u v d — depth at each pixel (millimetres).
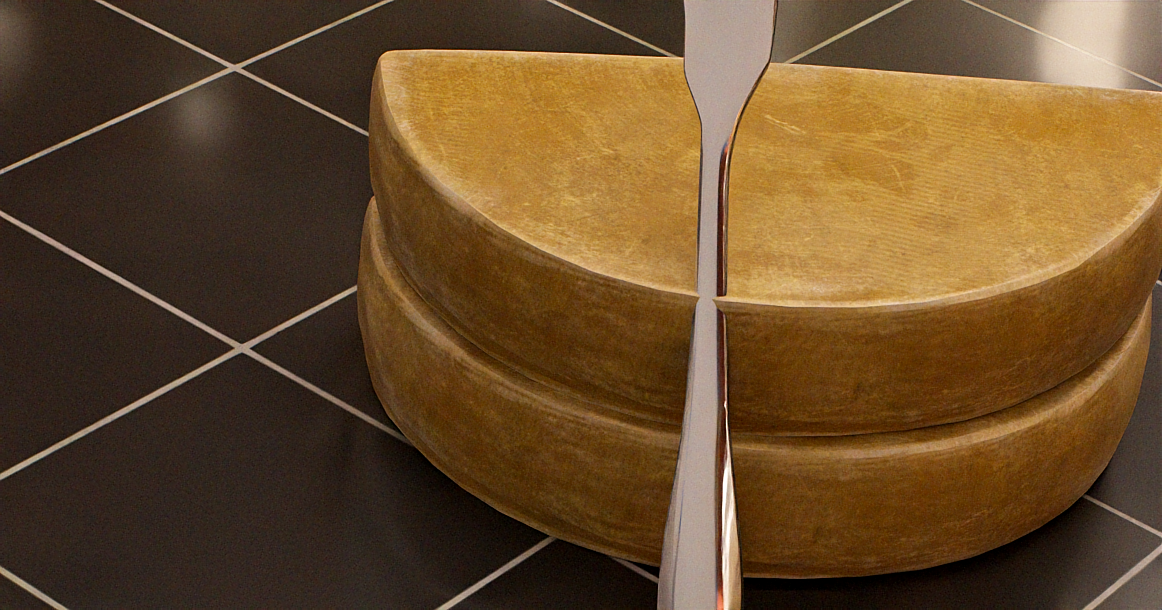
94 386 522
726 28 469
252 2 641
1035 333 486
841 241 482
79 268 552
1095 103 518
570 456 491
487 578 493
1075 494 521
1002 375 488
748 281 474
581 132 500
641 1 662
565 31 647
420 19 644
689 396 472
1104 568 515
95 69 611
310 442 517
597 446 489
